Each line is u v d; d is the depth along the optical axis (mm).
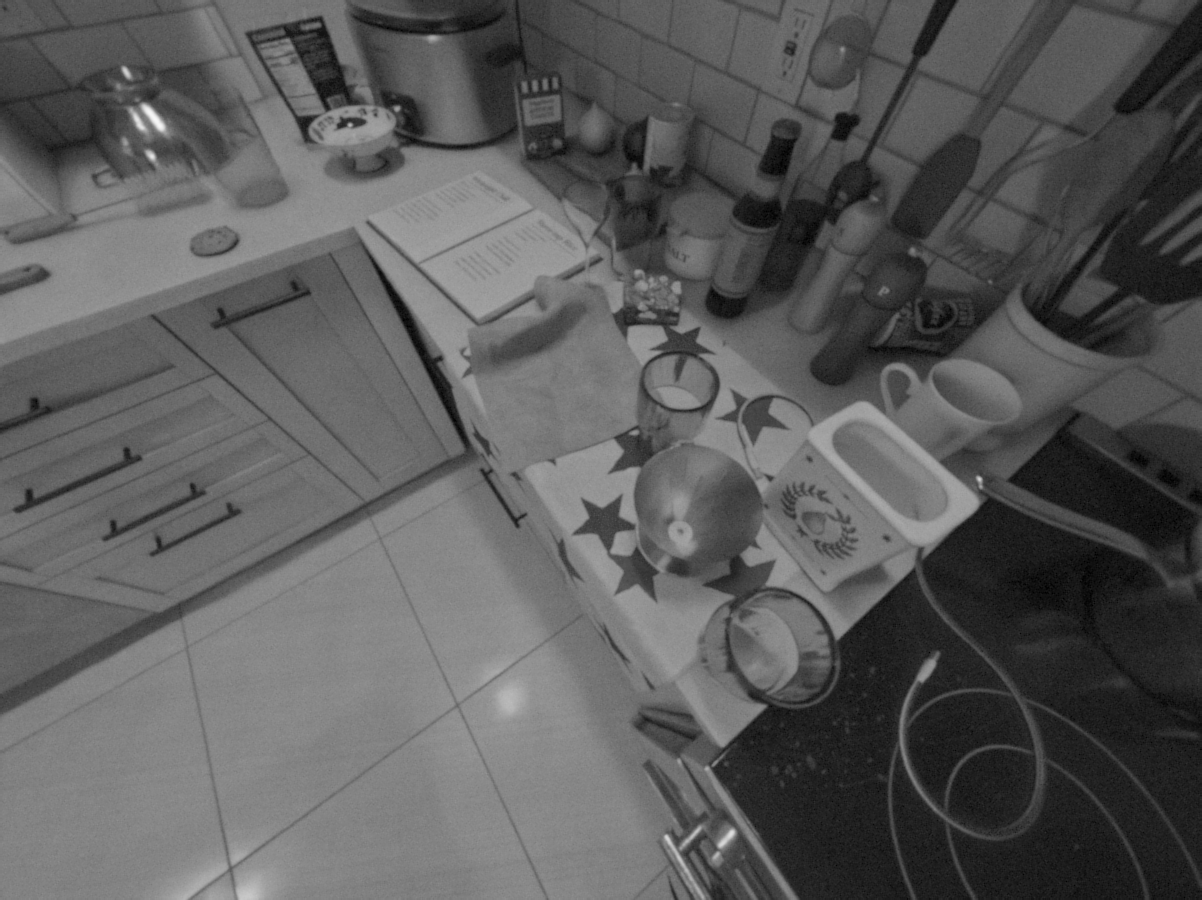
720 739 360
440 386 1321
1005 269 524
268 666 1210
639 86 843
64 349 657
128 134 742
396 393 1098
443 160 850
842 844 327
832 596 421
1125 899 312
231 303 741
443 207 740
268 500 1120
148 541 991
